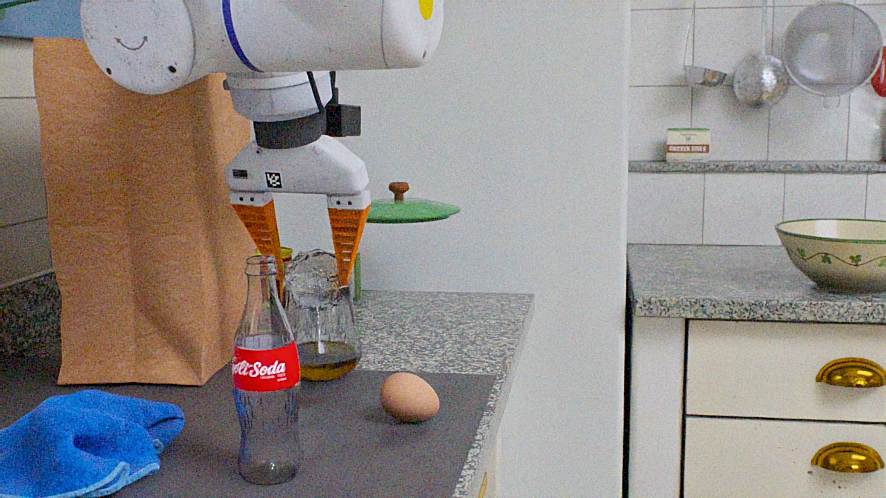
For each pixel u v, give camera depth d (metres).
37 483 0.688
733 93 1.847
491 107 1.380
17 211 1.122
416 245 1.431
